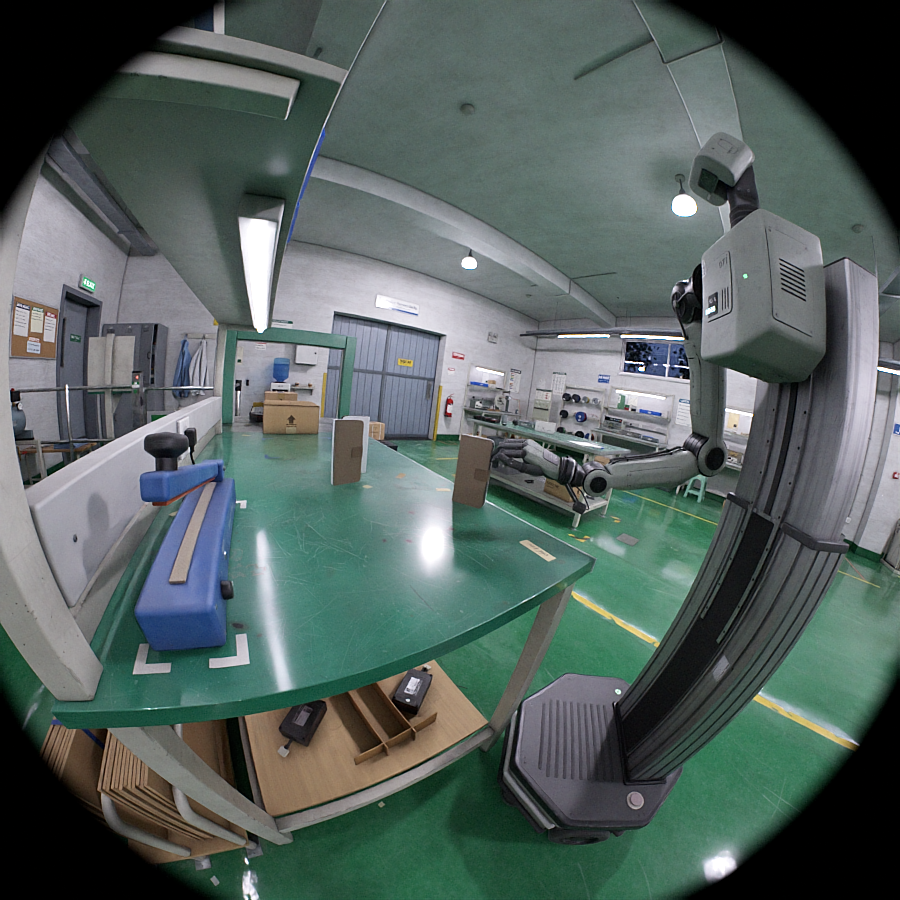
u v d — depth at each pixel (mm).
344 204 2739
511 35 579
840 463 176
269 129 124
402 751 499
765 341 230
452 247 3885
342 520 527
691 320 430
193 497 363
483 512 660
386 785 404
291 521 485
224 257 368
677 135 927
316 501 589
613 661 1005
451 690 718
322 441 1175
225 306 697
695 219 1731
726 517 433
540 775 406
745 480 391
